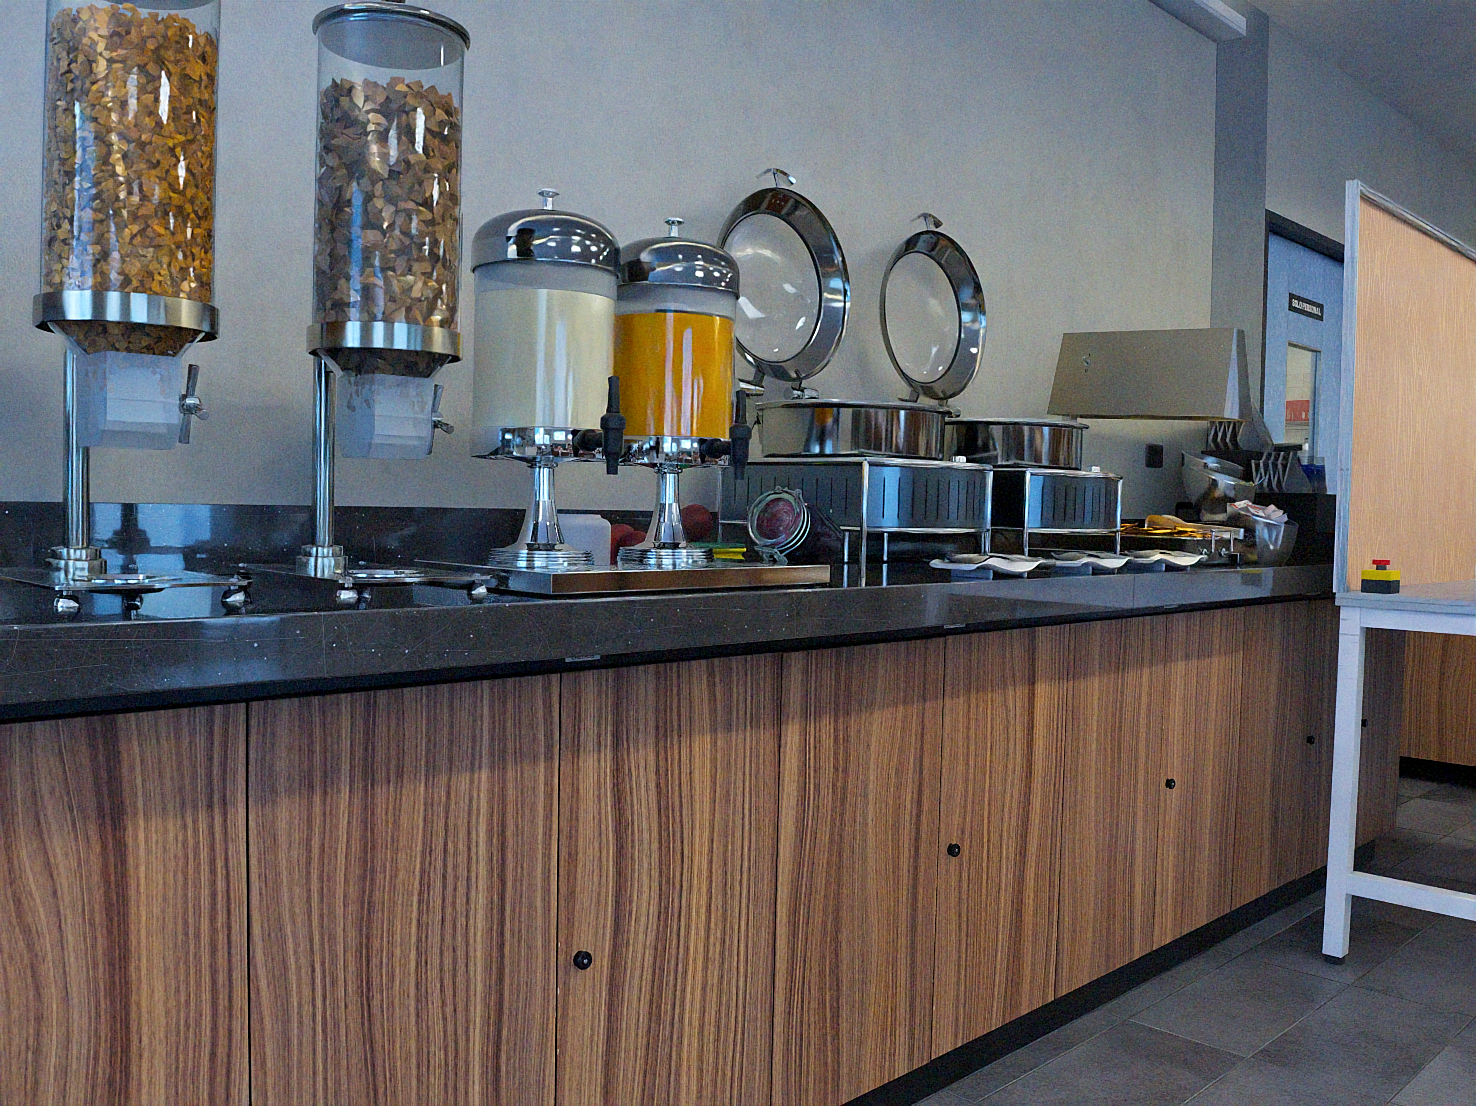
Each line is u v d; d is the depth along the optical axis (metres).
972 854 2.215
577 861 1.598
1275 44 4.210
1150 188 3.629
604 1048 1.643
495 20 2.063
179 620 1.145
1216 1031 2.549
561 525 1.967
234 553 1.781
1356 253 2.880
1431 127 5.272
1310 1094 2.266
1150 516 3.021
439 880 1.456
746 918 1.820
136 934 1.215
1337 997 2.734
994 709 2.241
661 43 2.315
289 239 1.836
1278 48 4.228
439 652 1.340
